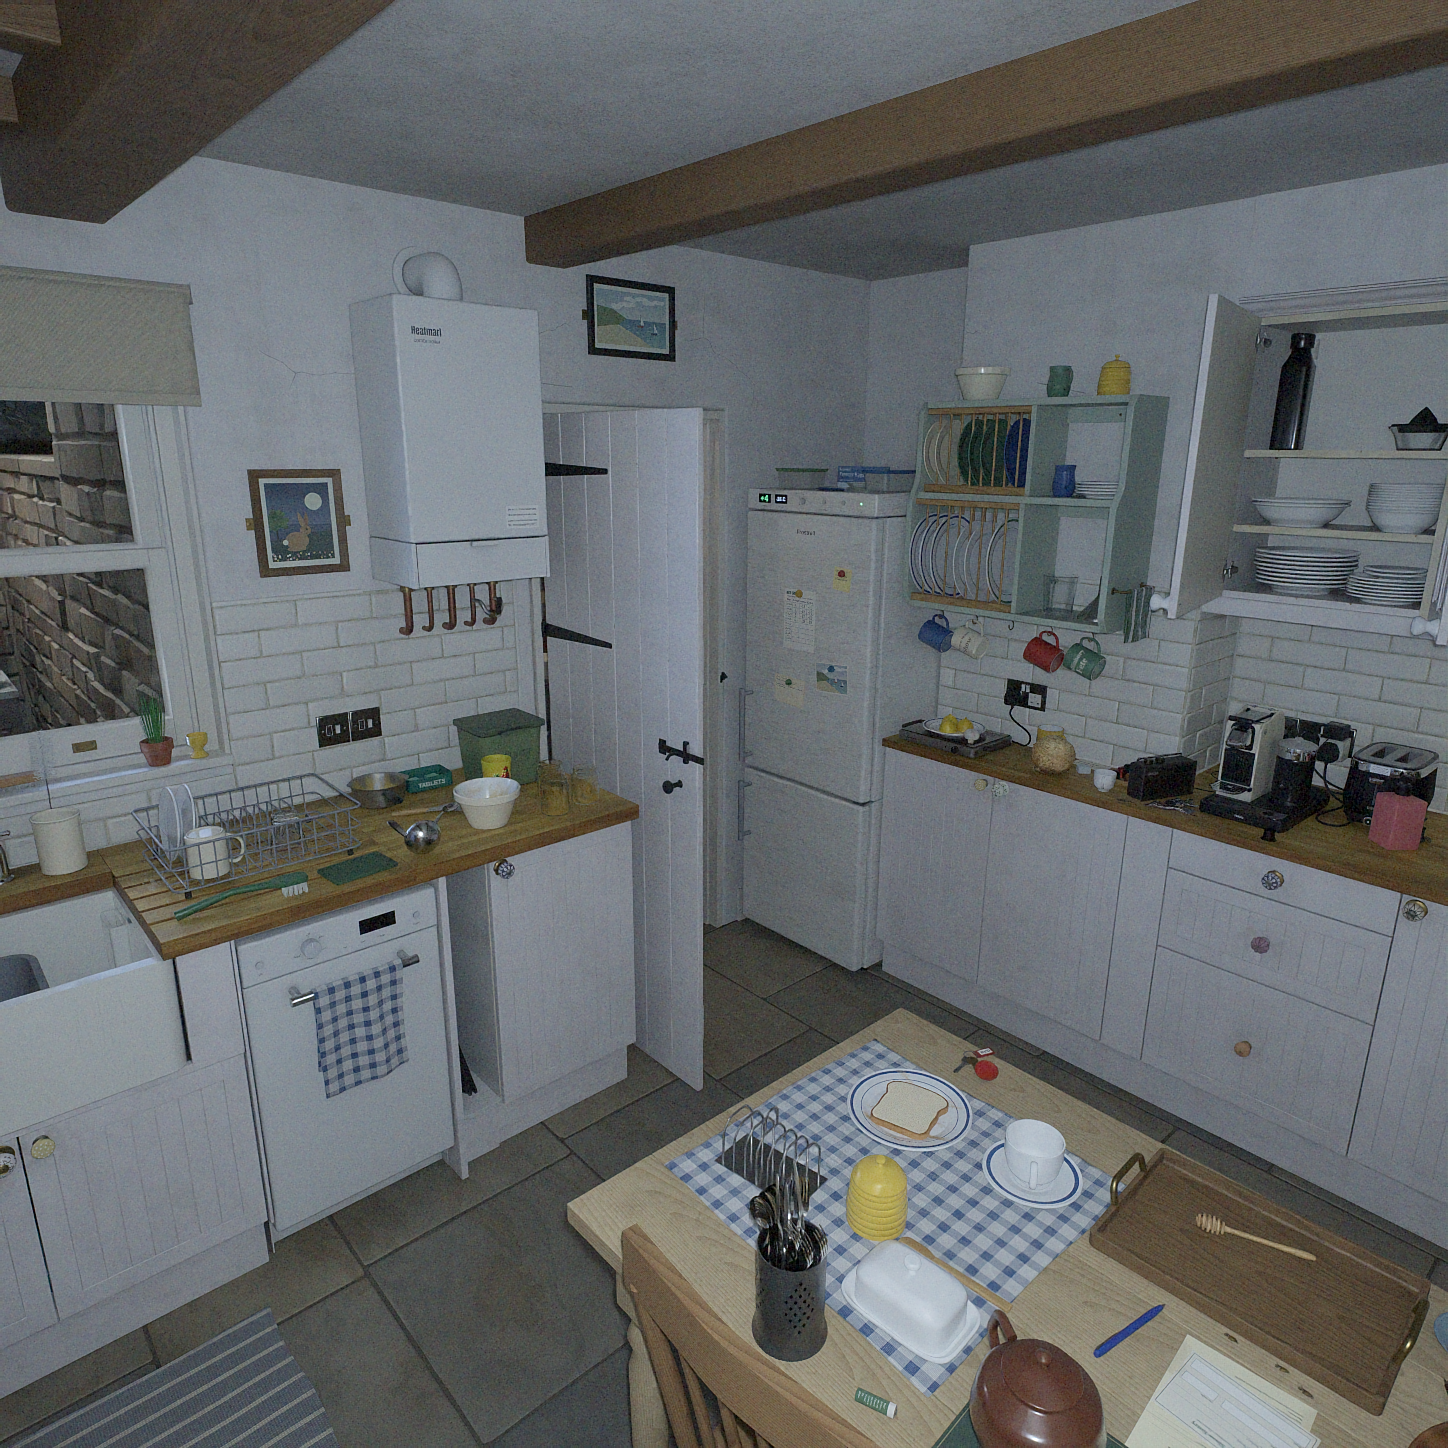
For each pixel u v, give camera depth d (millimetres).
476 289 2682
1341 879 2314
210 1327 2101
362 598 2635
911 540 3078
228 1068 2060
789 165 2000
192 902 2058
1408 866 2289
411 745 2820
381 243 2490
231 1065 2063
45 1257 1894
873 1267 1256
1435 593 2276
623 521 2647
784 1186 1247
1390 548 2611
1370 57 1292
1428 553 2551
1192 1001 2646
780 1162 1435
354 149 2129
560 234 2620
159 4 1084
